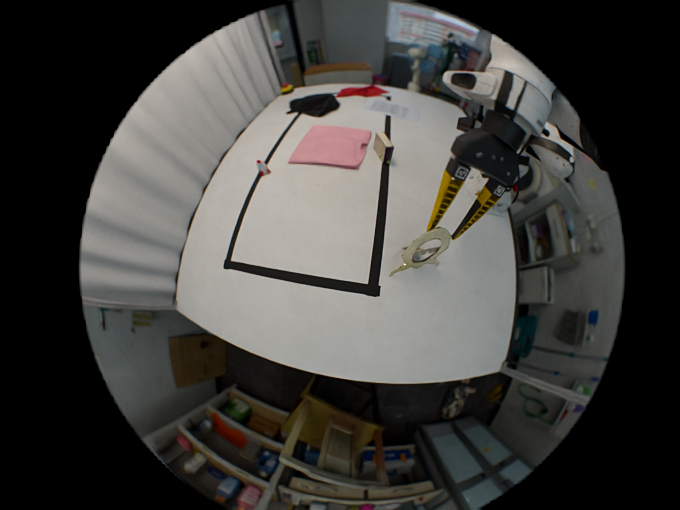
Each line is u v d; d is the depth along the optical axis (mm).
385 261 385
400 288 373
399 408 1004
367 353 348
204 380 778
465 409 944
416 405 1002
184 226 405
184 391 537
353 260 387
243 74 253
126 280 140
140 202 163
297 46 566
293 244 397
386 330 357
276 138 482
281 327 362
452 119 511
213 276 388
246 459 408
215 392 916
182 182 324
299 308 370
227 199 435
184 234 405
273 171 445
